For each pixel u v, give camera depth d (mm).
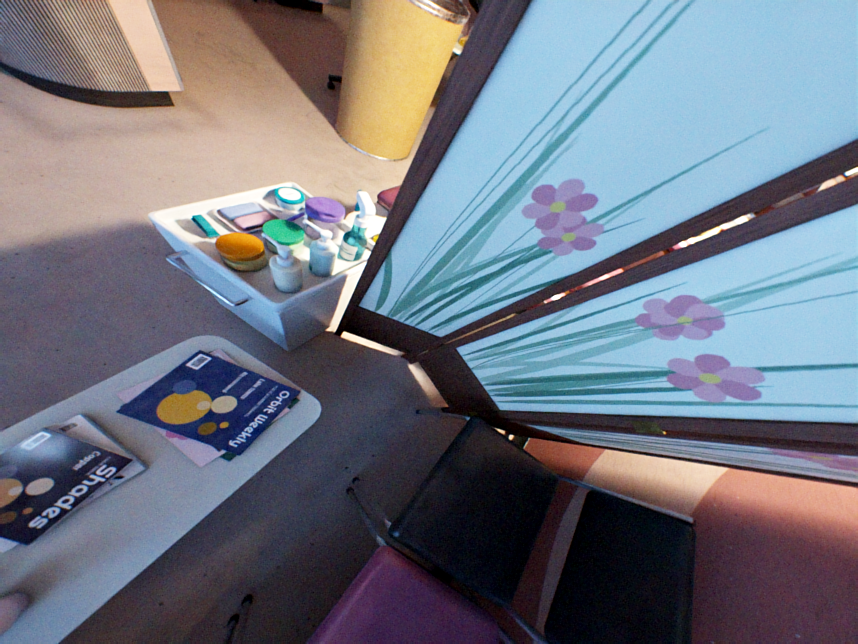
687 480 734
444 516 672
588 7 207
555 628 559
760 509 597
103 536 477
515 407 839
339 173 1726
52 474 467
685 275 385
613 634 508
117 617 694
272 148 1596
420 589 591
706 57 215
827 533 513
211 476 565
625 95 248
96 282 982
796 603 471
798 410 358
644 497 766
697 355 416
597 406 602
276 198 709
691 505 682
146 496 518
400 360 1322
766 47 203
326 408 1099
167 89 1357
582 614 554
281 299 622
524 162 325
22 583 426
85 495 471
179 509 527
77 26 1031
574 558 643
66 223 1025
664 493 743
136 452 538
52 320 891
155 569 751
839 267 285
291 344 980
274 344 1128
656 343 453
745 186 290
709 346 400
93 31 1064
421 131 2357
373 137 1791
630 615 517
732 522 608
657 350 456
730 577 543
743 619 491
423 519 650
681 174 295
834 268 288
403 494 1073
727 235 331
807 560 501
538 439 1260
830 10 182
